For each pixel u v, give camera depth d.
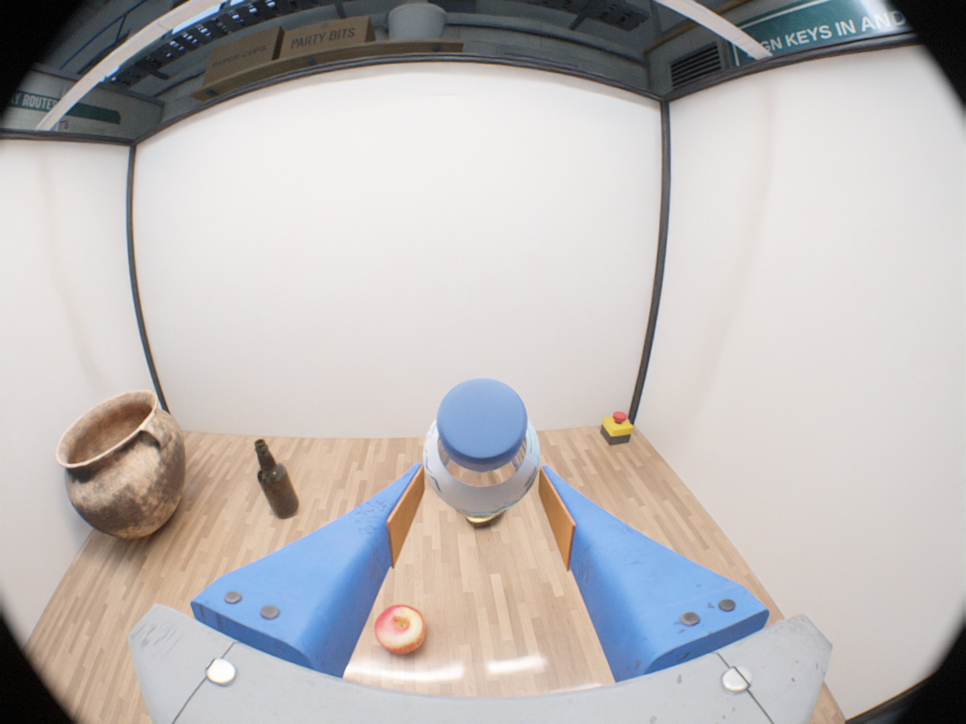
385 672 0.315
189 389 0.732
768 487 0.433
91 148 0.227
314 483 0.685
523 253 0.735
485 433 0.113
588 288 0.789
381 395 0.829
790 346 0.402
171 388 0.718
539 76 0.559
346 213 0.642
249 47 0.630
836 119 0.177
